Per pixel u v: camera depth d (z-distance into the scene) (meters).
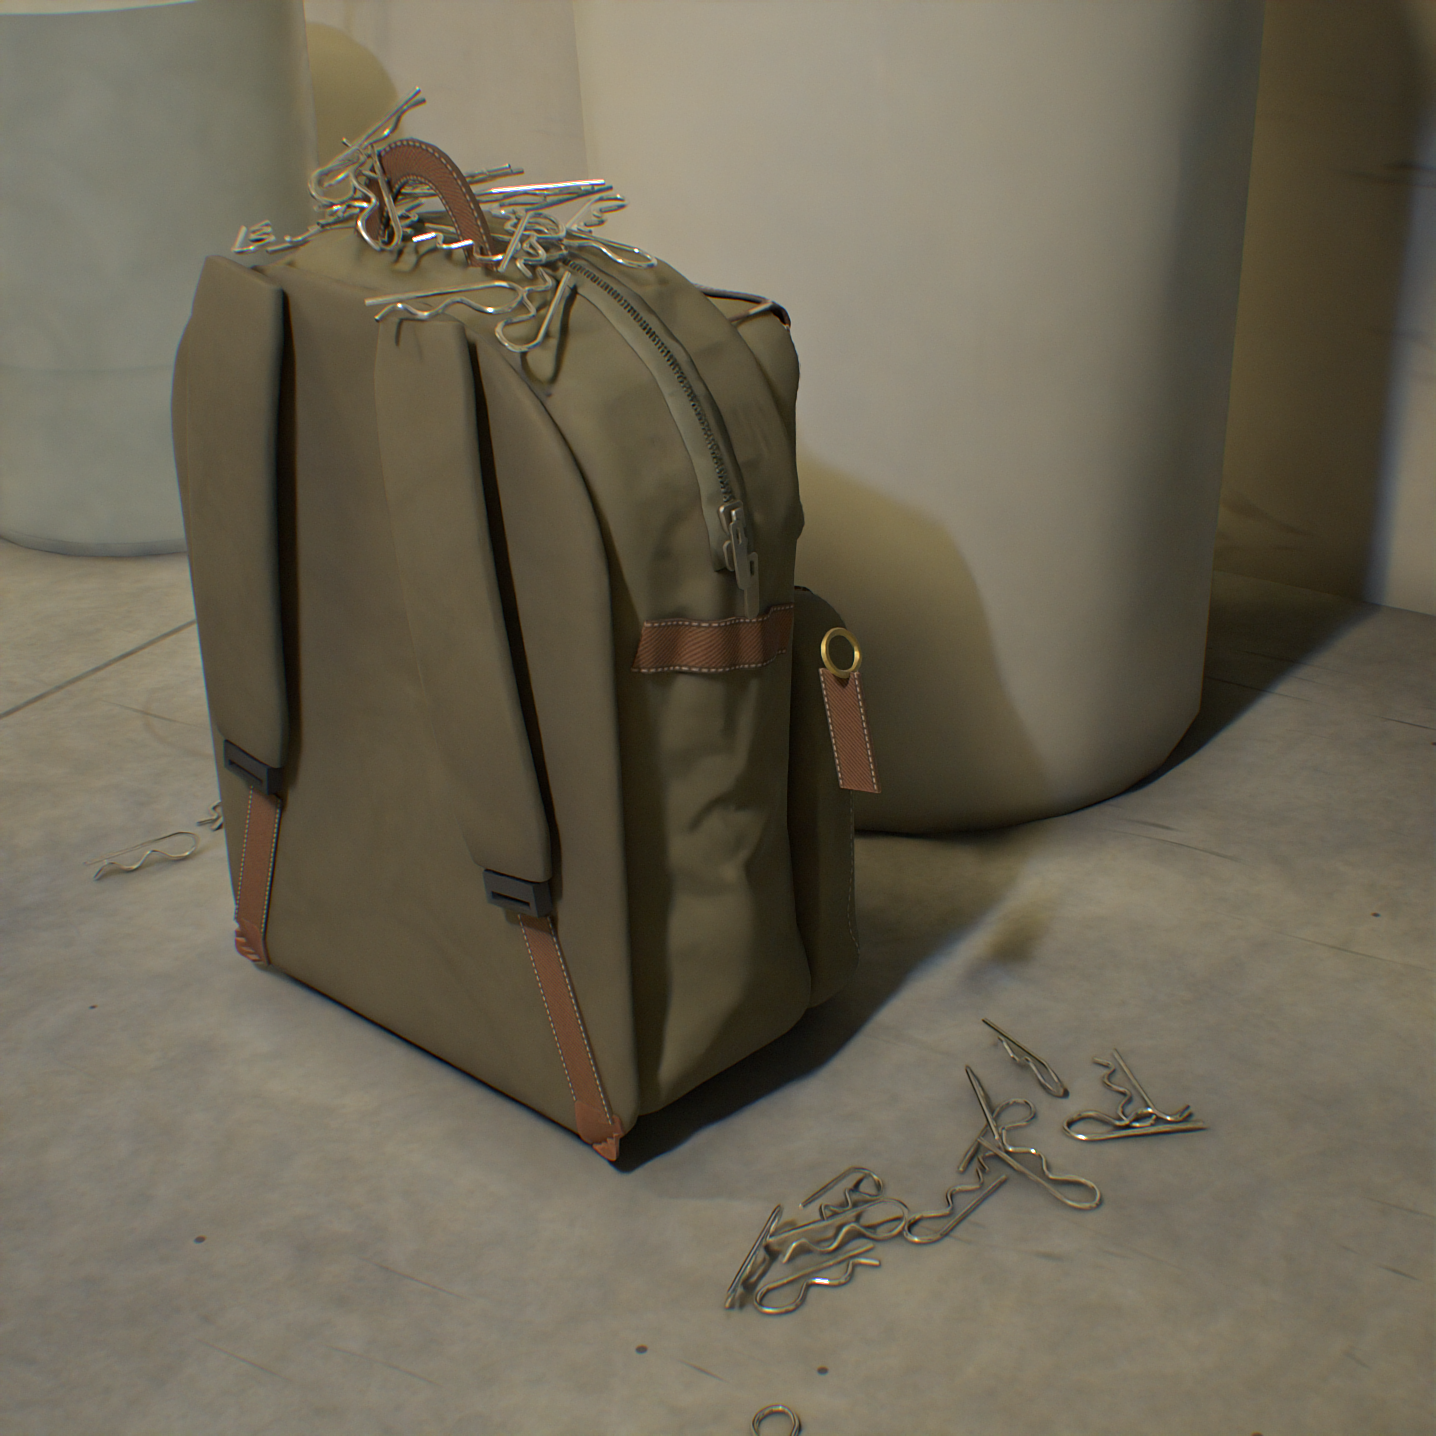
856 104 1.291
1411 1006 1.317
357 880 1.262
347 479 1.152
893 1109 1.245
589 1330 1.103
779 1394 1.064
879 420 1.368
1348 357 1.718
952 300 1.335
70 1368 1.088
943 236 1.318
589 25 1.389
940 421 1.366
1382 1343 1.084
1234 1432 1.037
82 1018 1.336
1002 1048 1.291
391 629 1.169
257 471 1.163
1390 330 1.695
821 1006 1.330
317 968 1.318
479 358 1.063
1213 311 1.426
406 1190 1.196
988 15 1.267
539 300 1.094
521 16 1.985
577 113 1.992
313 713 1.238
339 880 1.274
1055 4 1.272
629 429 1.075
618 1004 1.154
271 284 1.129
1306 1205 1.170
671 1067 1.191
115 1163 1.220
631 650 1.098
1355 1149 1.208
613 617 1.090
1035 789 1.484
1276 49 1.663
